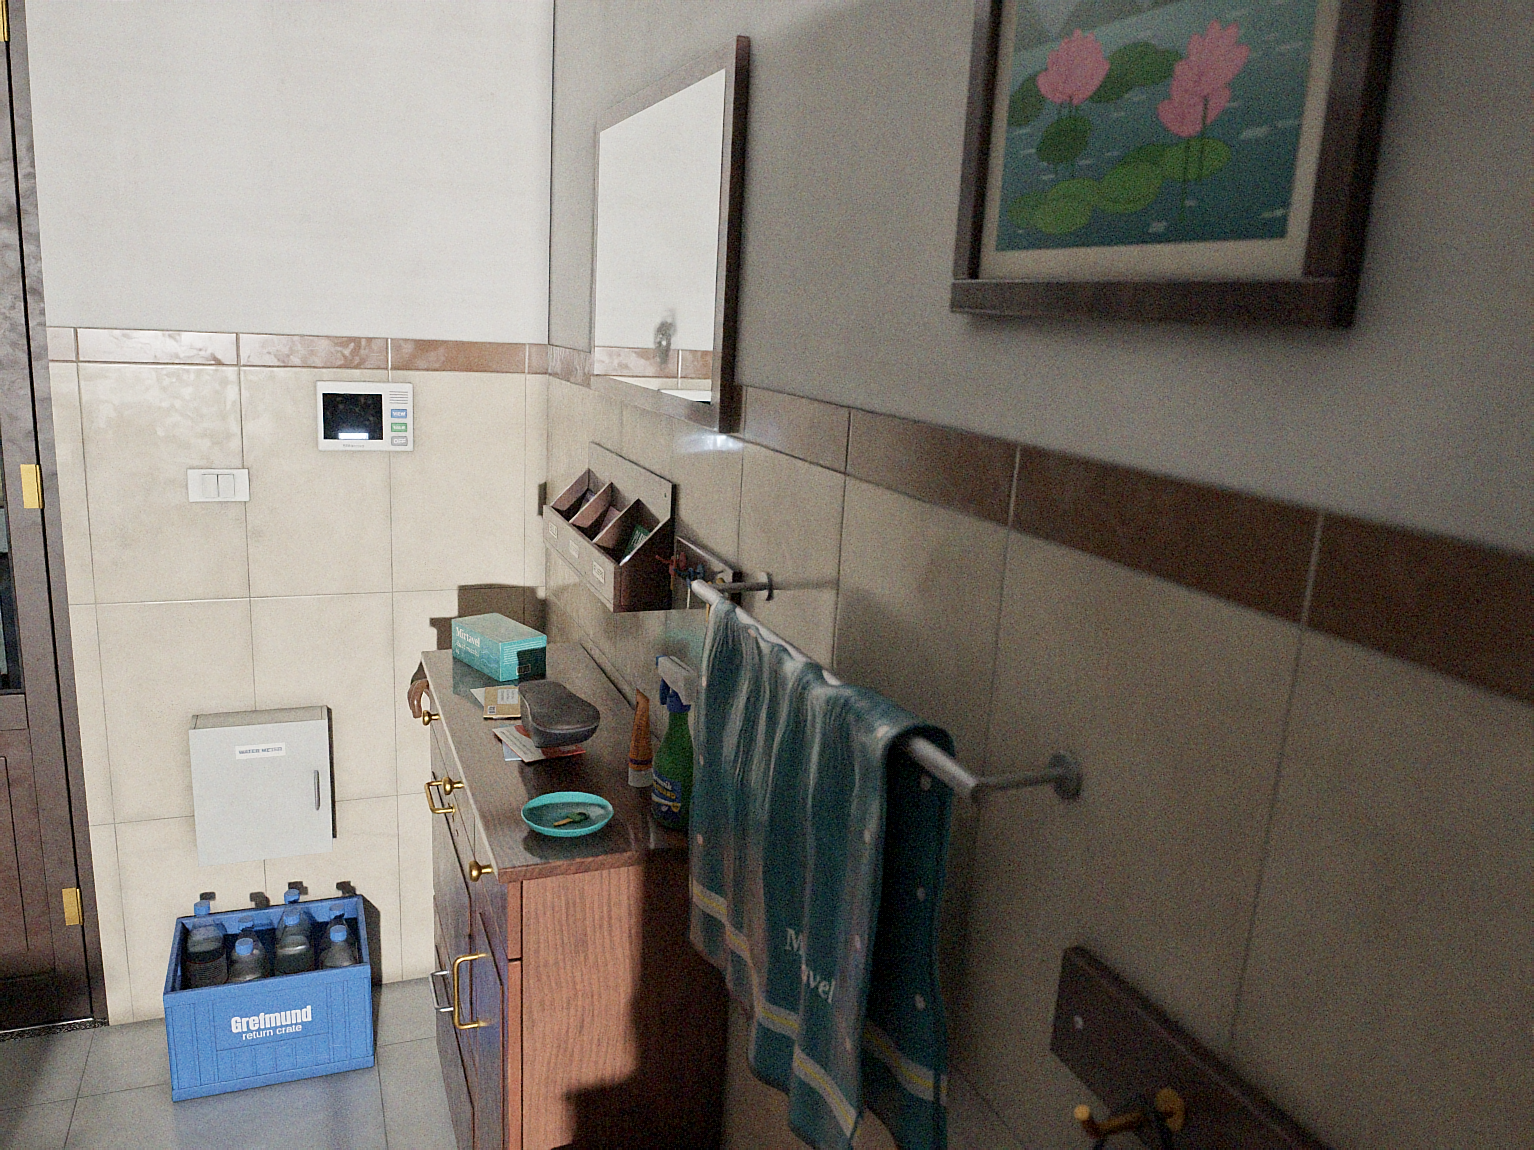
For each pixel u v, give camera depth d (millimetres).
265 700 2497
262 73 2222
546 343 2560
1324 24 609
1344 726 622
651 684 1882
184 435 2315
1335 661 626
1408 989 588
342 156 2312
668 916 1514
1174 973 753
